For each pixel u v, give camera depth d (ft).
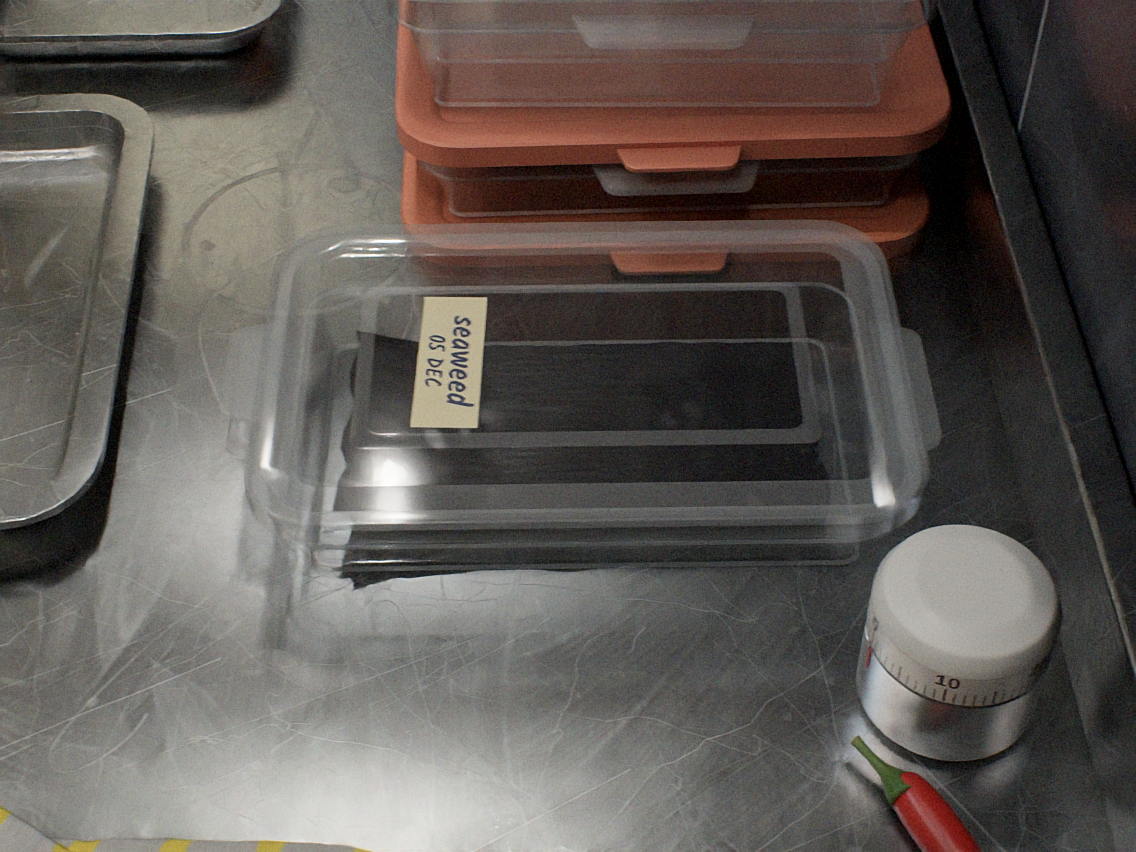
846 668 2.111
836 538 2.248
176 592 2.189
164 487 2.307
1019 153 2.468
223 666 2.113
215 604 2.176
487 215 2.635
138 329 2.511
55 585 2.196
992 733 1.979
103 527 2.261
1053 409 2.142
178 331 2.508
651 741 2.041
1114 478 2.053
